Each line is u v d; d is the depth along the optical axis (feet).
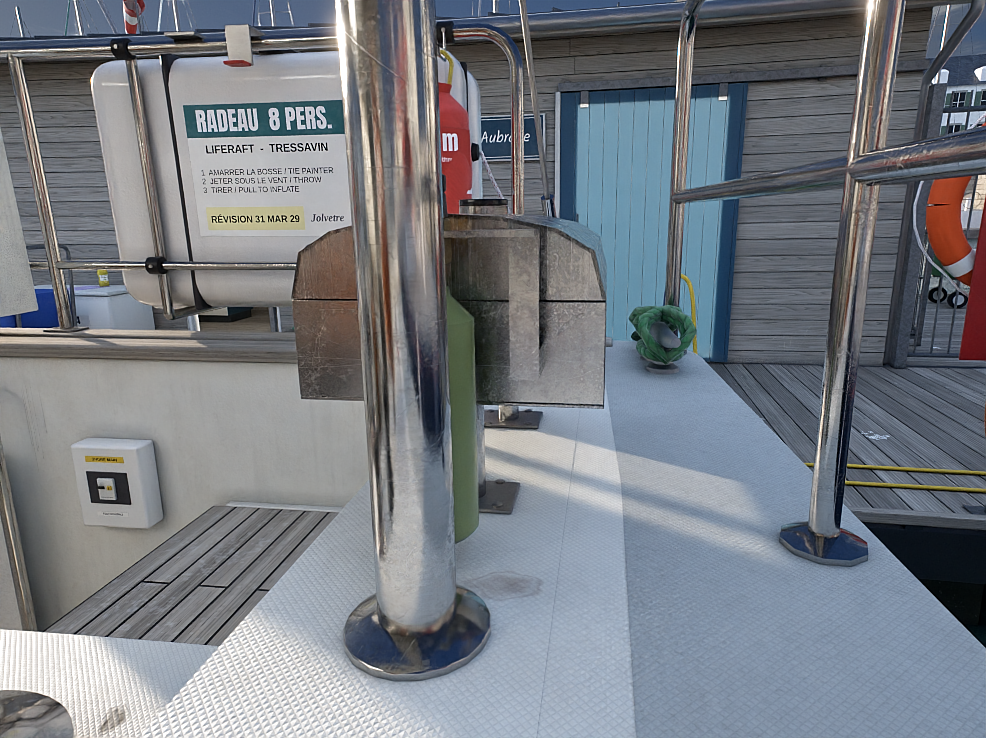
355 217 1.051
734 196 2.315
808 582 1.421
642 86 15.549
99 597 3.312
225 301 4.637
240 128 4.261
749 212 16.017
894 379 15.013
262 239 4.418
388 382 1.085
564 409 2.688
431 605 1.189
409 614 1.184
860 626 1.273
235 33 3.929
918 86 14.853
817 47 14.993
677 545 1.579
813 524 1.550
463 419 1.379
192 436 4.328
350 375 1.624
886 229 15.613
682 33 3.318
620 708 1.070
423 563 1.165
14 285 4.457
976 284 7.848
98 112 4.422
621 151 15.975
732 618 1.298
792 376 15.410
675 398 2.823
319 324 1.606
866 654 1.195
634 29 15.374
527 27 2.776
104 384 4.344
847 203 1.380
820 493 1.520
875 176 1.266
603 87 15.694
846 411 1.463
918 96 14.896
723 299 16.384
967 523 7.899
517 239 1.367
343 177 4.223
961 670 1.157
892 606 1.336
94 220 19.001
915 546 8.064
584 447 2.251
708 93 15.370
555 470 2.049
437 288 1.085
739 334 16.723
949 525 7.938
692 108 15.498
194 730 1.044
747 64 15.291
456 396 1.355
